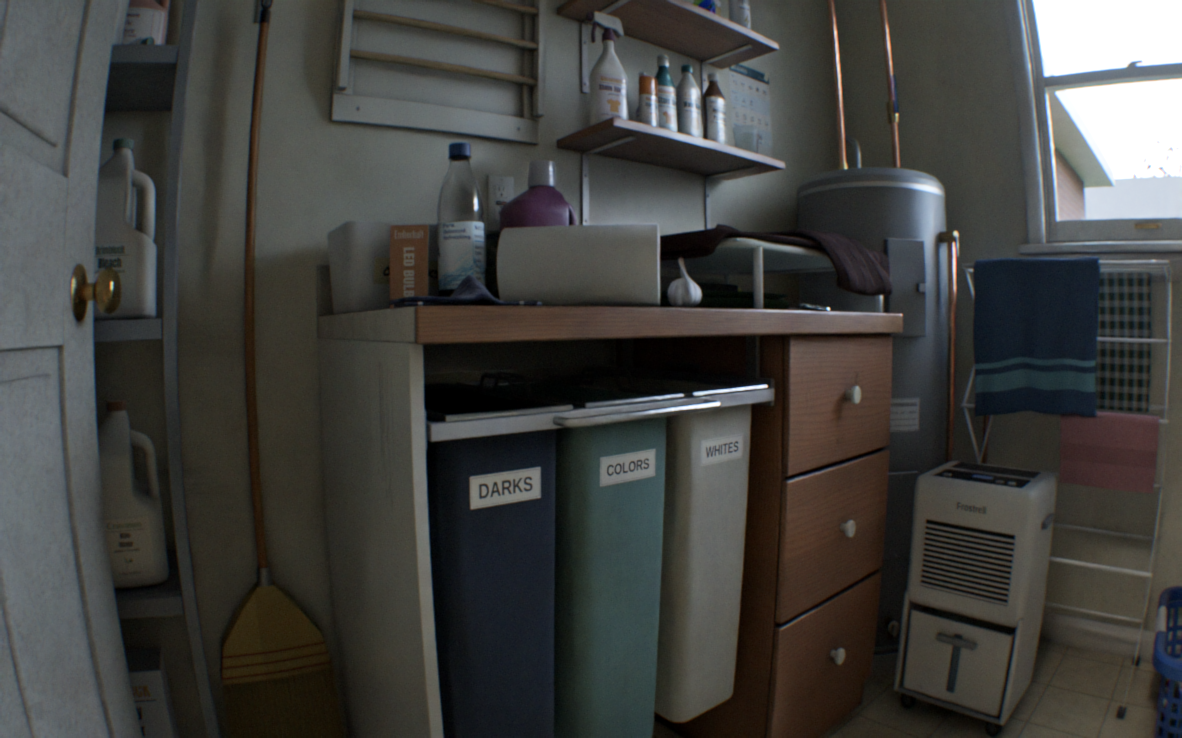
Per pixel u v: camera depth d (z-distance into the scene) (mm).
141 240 882
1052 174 1734
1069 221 1696
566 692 1116
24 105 478
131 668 904
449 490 923
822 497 1376
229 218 1181
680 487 1203
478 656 951
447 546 929
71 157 625
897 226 1737
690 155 1712
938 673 1443
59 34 540
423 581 846
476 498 941
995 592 1318
